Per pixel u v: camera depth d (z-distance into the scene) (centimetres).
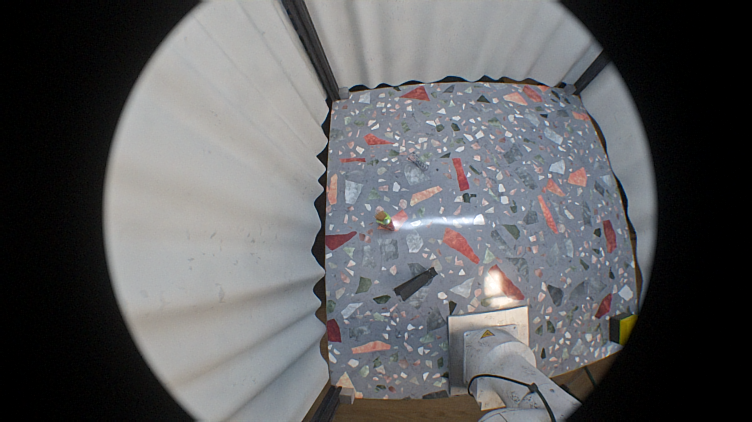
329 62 43.4
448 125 46.6
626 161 32.5
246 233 22.8
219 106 16.3
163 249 12.0
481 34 35.3
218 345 14.7
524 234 37.9
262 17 22.3
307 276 33.4
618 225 34.1
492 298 35.8
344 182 46.2
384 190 44.4
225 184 18.1
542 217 38.1
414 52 42.7
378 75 49.8
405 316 37.3
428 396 32.3
